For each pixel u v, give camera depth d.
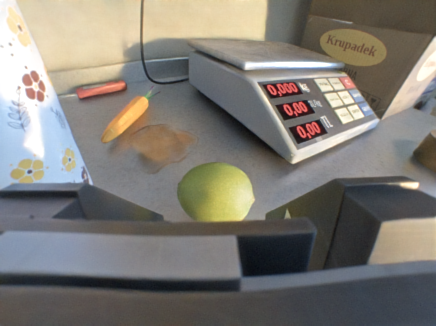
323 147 0.290
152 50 0.473
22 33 0.077
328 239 0.057
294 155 0.256
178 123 0.344
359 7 0.418
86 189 0.053
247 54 0.320
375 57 0.426
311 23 0.532
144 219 0.099
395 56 0.393
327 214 0.059
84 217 0.051
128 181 0.234
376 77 0.437
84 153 0.265
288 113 0.278
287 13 0.601
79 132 0.302
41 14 0.327
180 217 0.204
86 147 0.275
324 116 0.307
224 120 0.366
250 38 0.593
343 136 0.311
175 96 0.432
